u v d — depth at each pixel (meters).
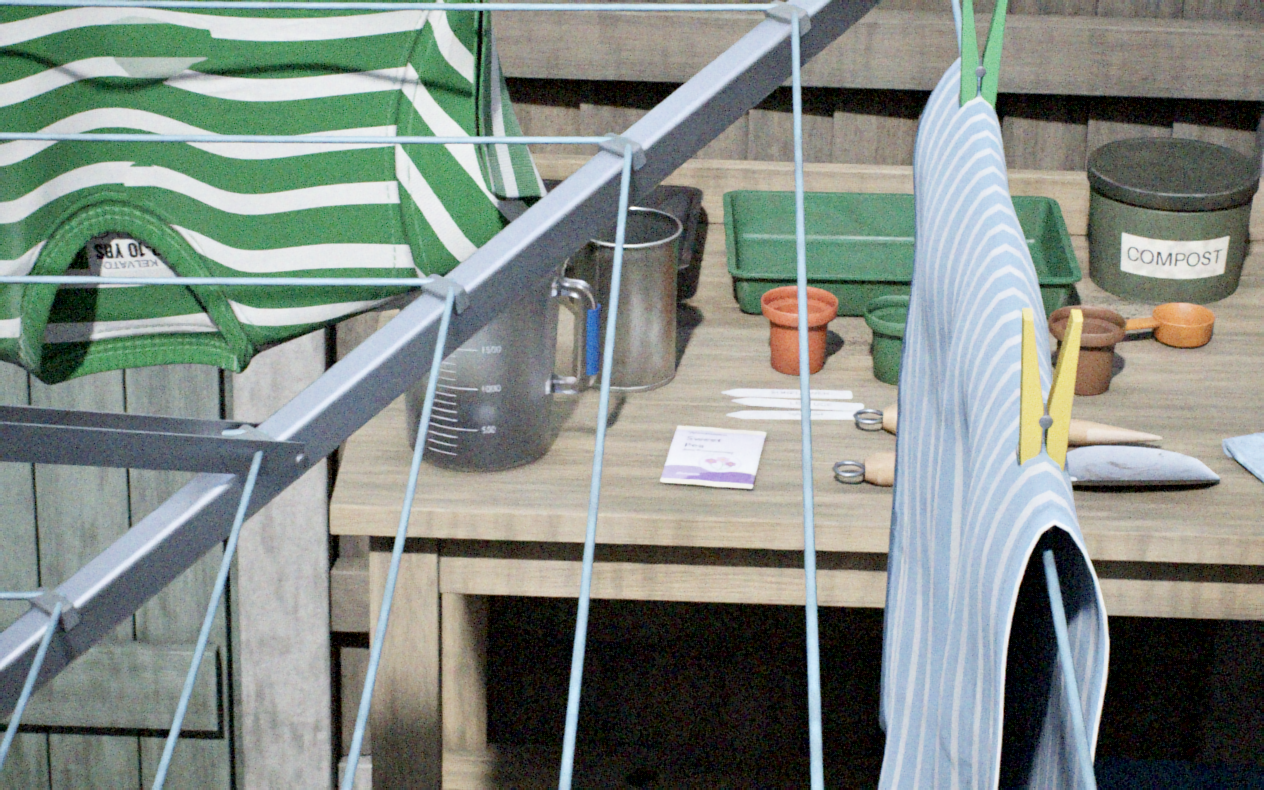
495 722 3.881
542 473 2.989
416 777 3.056
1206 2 3.528
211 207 1.773
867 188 3.536
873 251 3.489
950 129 1.407
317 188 1.758
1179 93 3.525
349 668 3.860
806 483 1.194
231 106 1.747
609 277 3.110
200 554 1.496
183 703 1.298
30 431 1.404
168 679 3.824
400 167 1.755
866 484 2.985
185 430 1.498
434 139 1.619
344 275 1.778
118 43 1.746
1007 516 1.078
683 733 3.886
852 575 2.971
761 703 3.868
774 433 3.079
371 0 1.724
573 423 3.088
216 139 1.621
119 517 3.772
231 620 3.843
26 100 1.735
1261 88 3.521
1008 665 1.306
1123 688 3.844
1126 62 3.513
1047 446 1.086
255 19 1.729
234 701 3.884
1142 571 2.963
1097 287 3.422
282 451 1.505
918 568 1.443
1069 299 3.391
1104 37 3.503
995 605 1.073
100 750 3.889
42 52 1.733
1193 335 3.271
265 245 1.777
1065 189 3.531
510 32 3.516
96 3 1.676
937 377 1.367
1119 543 2.915
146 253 1.801
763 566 2.970
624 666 3.856
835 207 3.507
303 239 1.771
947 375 1.270
